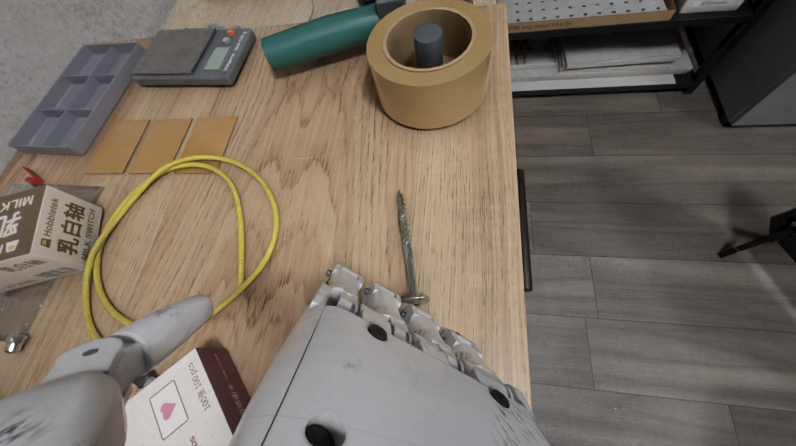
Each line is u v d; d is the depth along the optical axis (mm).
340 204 265
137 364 83
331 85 325
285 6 500
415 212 251
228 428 179
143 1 518
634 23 946
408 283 229
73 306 265
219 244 268
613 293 930
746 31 938
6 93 364
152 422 186
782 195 967
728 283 894
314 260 248
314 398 51
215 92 349
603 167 1096
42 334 259
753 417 770
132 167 319
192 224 280
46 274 266
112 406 62
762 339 830
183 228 280
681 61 1117
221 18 515
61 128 353
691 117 1120
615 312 909
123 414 67
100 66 385
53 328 260
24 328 264
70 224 268
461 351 128
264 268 252
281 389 54
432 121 267
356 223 255
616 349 872
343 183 273
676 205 1004
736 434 763
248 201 281
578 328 907
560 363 879
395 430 53
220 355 217
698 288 901
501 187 248
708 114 1115
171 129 333
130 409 191
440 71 236
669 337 864
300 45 302
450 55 299
